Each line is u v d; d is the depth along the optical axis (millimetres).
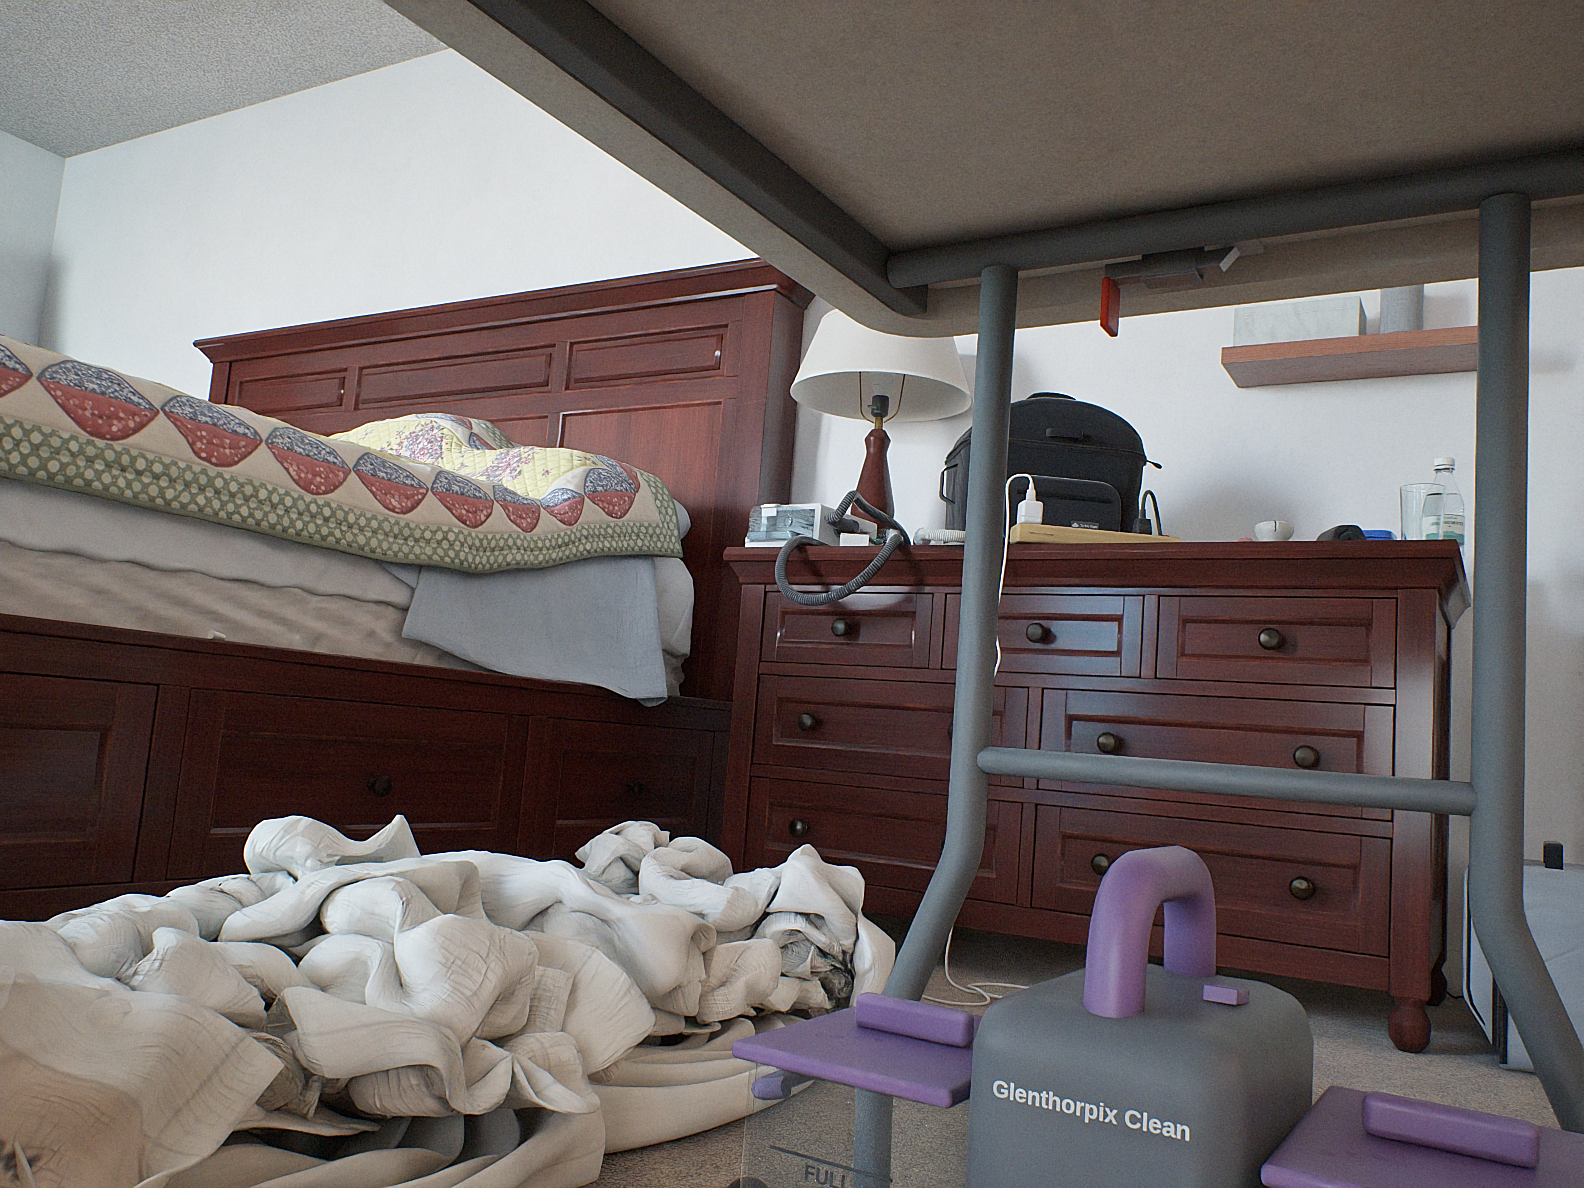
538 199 3675
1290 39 609
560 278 3588
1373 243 813
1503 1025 1688
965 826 805
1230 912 1890
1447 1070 1660
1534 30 587
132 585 1738
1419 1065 1677
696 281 3085
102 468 1651
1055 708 2068
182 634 1806
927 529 2148
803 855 1561
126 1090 707
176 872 1691
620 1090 1090
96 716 1594
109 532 1691
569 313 3311
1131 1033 473
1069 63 645
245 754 1790
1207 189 772
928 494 2913
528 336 3397
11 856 1505
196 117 4574
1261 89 655
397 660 2155
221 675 1744
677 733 2695
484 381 3457
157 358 4519
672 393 3124
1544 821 2222
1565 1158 481
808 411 3108
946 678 2169
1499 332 683
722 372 3073
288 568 1936
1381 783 687
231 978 830
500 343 3446
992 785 2122
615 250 3499
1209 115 685
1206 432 2614
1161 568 1992
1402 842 1783
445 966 933
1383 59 620
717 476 3021
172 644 1675
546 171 3675
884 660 2235
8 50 4194
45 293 4958
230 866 1762
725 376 3051
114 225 4779
